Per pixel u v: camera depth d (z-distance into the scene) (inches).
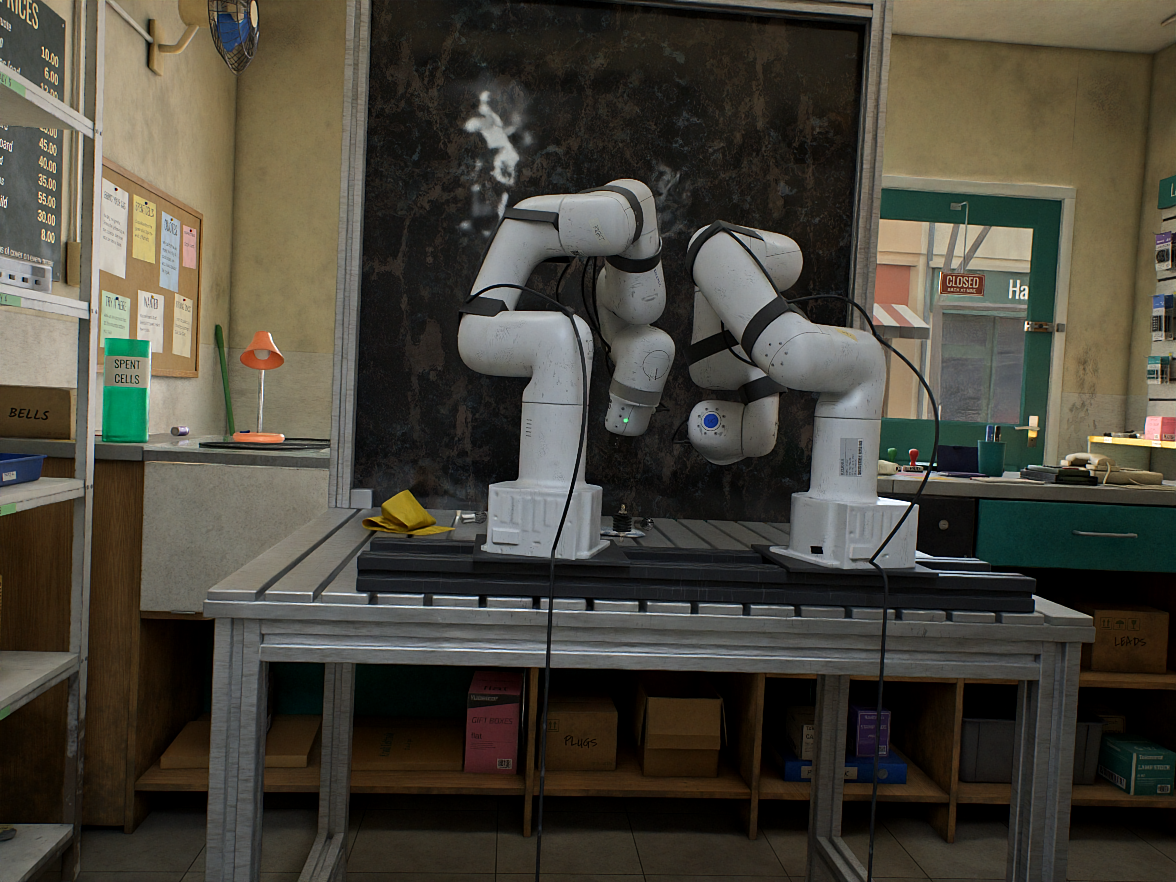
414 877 85.39
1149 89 185.57
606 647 45.23
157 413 140.40
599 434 76.21
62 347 110.13
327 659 43.63
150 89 132.54
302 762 96.12
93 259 79.77
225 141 166.62
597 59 74.87
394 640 44.30
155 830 91.98
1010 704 111.99
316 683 111.79
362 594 43.29
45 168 102.98
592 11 74.67
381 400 74.53
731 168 76.22
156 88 134.66
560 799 103.31
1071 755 47.14
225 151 166.86
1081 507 96.22
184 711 104.28
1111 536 95.10
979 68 182.69
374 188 73.76
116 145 122.28
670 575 44.99
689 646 45.60
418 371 74.69
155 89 134.31
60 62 105.33
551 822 97.66
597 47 74.83
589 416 76.07
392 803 100.29
